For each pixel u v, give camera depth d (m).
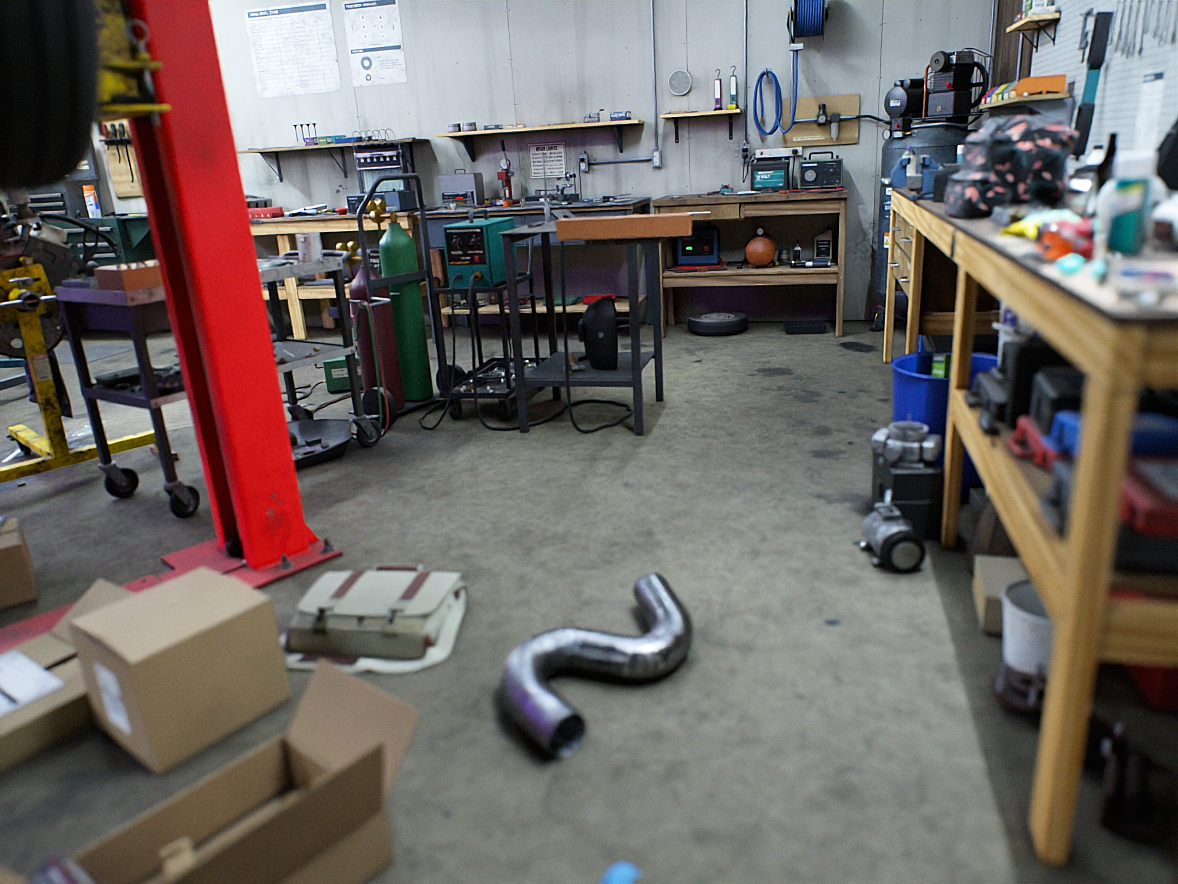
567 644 2.019
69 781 1.786
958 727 1.785
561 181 6.036
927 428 2.596
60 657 2.101
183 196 2.301
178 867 1.442
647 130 5.785
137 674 1.716
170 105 2.236
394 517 3.038
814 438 3.586
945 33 5.188
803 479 3.155
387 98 6.143
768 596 2.350
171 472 3.056
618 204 5.340
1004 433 2.027
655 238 3.126
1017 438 1.927
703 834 1.547
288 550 2.717
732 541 2.692
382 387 4.087
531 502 3.096
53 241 3.481
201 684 1.831
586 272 6.206
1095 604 1.273
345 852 1.438
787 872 1.455
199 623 1.835
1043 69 3.935
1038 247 1.745
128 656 1.723
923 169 3.354
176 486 3.063
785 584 2.409
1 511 3.325
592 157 5.931
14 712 1.890
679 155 5.788
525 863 1.507
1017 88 3.496
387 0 5.917
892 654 2.051
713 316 5.880
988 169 2.434
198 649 1.813
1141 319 1.134
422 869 1.507
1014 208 2.078
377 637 2.142
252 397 2.540
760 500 2.991
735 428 3.776
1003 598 1.945
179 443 4.051
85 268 3.619
